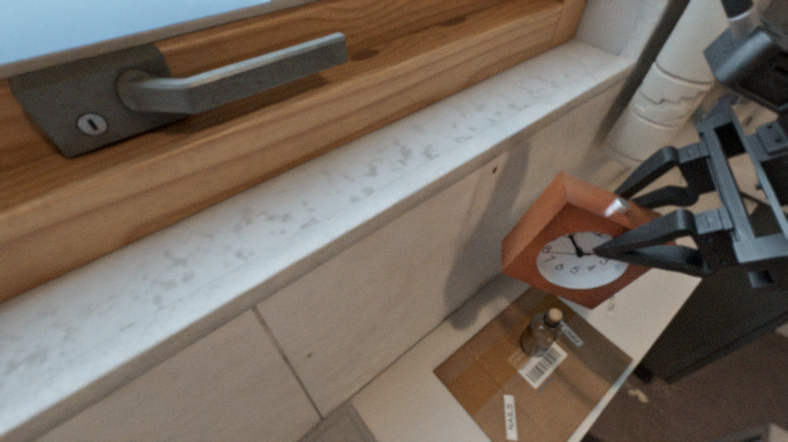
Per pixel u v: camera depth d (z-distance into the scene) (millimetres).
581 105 385
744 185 719
